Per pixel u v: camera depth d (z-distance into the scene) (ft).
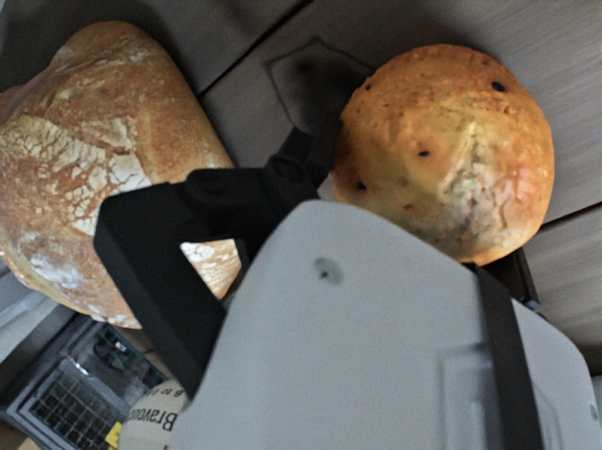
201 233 0.311
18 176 0.516
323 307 0.196
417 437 0.167
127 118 0.517
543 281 0.646
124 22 0.573
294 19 0.543
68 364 4.436
